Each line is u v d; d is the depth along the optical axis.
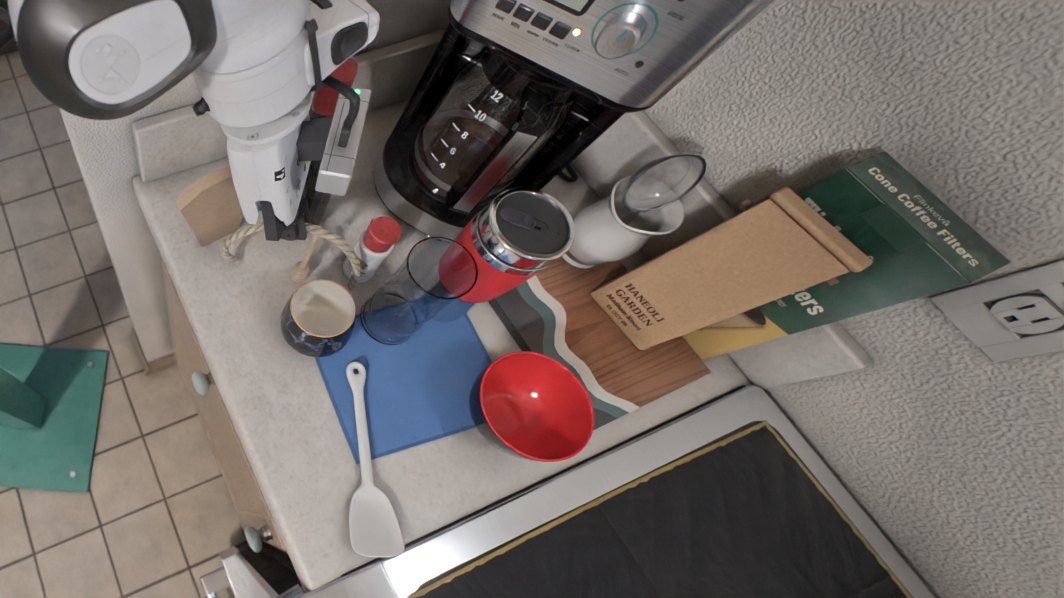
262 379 0.568
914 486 0.489
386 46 0.626
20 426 1.385
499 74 0.462
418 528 0.513
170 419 1.465
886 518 0.517
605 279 0.606
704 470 0.526
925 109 0.404
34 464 1.401
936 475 0.472
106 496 1.385
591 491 0.518
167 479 1.404
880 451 0.503
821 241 0.409
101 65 0.255
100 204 0.696
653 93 0.373
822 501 0.517
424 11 0.600
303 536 0.508
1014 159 0.374
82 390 1.480
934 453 0.468
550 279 0.605
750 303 0.465
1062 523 0.413
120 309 1.591
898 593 0.486
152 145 0.601
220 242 0.633
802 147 0.479
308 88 0.327
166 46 0.255
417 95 0.585
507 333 0.593
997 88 0.370
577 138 0.509
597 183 0.660
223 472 1.247
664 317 0.531
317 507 0.519
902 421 0.480
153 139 0.592
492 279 0.470
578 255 0.589
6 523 1.355
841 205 0.421
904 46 0.403
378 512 0.513
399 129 0.638
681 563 0.493
